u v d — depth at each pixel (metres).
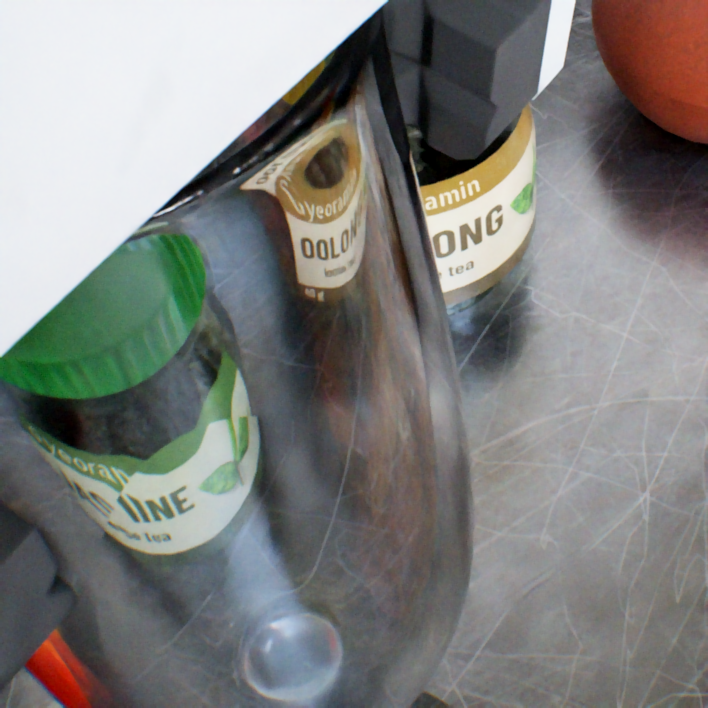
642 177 0.372
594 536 0.287
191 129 0.050
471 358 0.326
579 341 0.329
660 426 0.309
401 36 0.112
